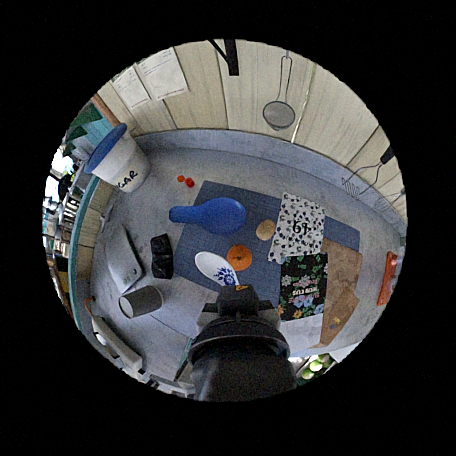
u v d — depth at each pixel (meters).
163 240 0.302
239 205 0.298
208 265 0.159
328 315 0.198
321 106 0.126
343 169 0.228
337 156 0.222
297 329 0.207
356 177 0.215
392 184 0.114
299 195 0.313
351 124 0.111
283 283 0.254
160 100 0.217
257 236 0.296
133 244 0.334
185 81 0.155
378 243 0.215
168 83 0.155
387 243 0.196
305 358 0.617
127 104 0.203
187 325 0.249
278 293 0.250
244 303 0.076
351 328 0.147
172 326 0.250
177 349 0.222
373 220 0.244
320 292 0.227
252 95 0.179
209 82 0.162
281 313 0.230
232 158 0.373
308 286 0.239
